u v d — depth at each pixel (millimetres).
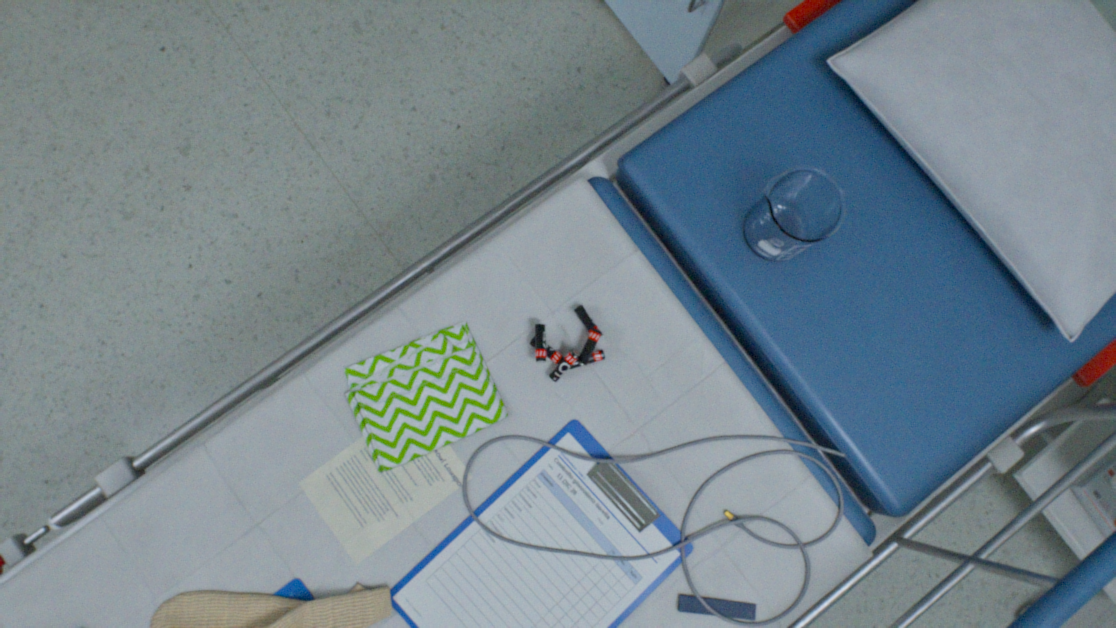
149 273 1784
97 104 1834
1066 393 1744
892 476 996
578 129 1905
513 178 1875
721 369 1000
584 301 1002
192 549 926
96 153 1817
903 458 1000
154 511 927
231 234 1810
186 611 910
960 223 1053
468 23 1926
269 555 931
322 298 1802
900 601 1790
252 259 1805
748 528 973
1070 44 977
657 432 983
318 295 1803
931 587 1799
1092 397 1747
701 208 1031
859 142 1060
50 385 1734
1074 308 973
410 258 1830
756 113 1056
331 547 937
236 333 1778
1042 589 1816
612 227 1018
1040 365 1031
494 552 945
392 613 930
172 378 1754
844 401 1006
